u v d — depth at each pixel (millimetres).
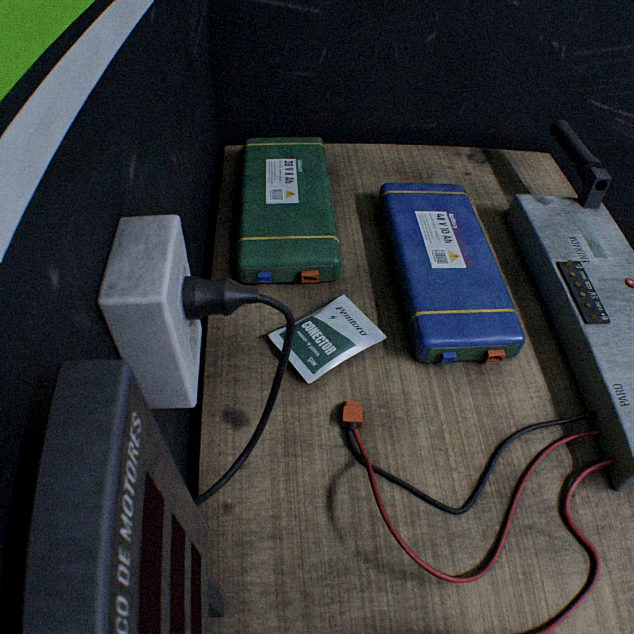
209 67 739
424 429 543
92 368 182
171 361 316
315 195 715
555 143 934
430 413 555
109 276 281
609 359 543
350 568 448
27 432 181
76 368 182
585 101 856
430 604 428
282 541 461
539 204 715
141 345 301
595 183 683
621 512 483
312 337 589
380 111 868
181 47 501
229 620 411
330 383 574
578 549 459
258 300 328
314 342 586
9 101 159
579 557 454
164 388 339
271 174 742
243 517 474
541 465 519
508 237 747
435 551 460
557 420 546
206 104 721
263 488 493
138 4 318
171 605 212
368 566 449
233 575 437
